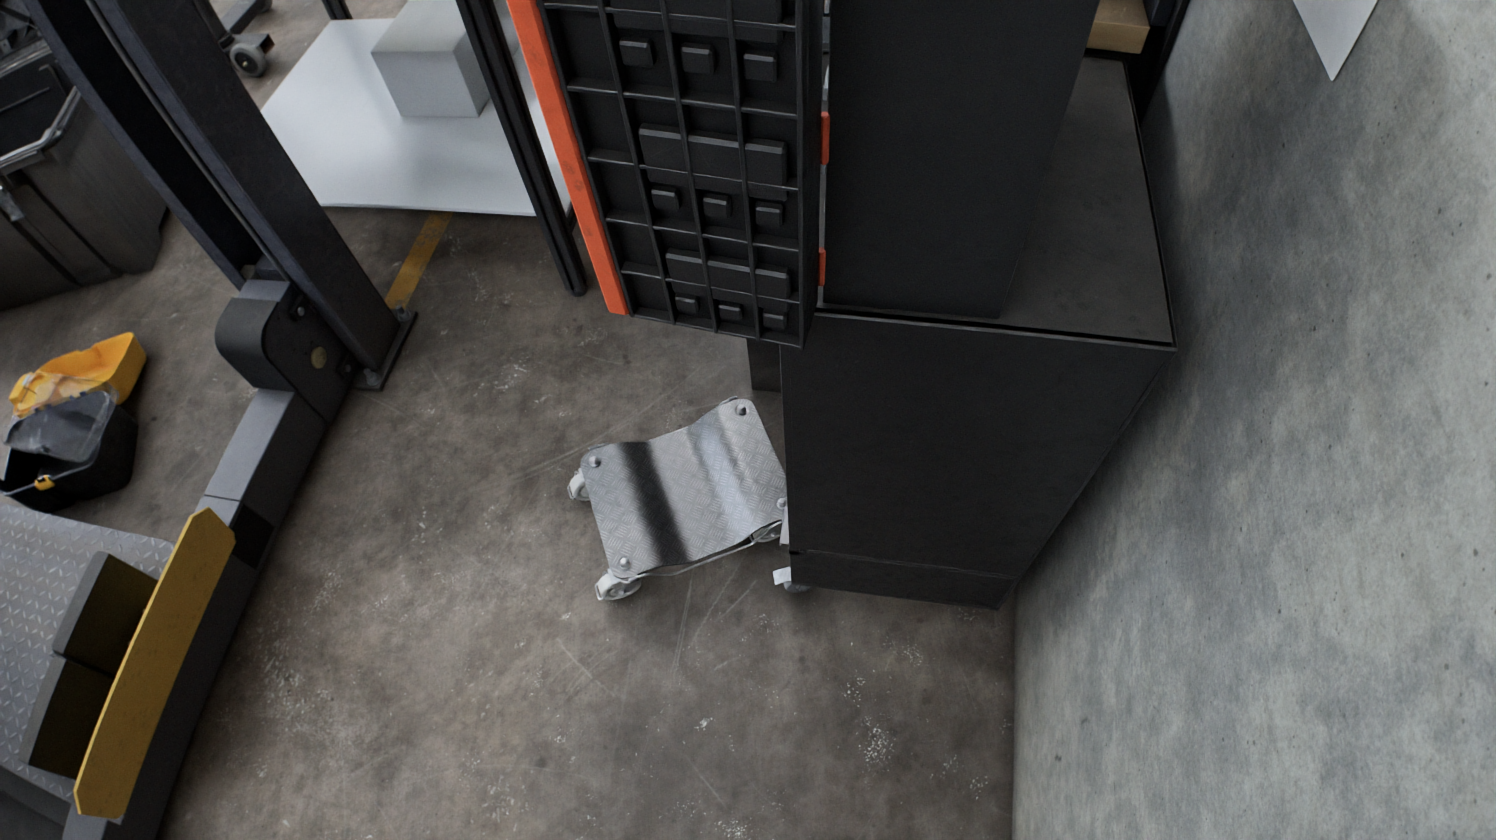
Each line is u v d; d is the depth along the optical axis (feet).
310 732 4.564
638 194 1.982
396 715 4.620
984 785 4.342
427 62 5.919
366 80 6.755
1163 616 2.598
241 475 4.900
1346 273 1.717
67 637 3.555
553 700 4.658
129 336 6.015
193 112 3.829
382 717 4.614
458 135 6.255
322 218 5.043
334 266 5.237
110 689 3.779
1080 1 1.486
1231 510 2.201
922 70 1.683
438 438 5.647
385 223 6.847
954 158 1.876
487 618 4.933
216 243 4.948
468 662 4.787
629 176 1.934
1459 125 1.325
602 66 1.664
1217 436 2.346
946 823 4.245
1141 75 3.359
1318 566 1.724
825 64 3.056
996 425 2.804
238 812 4.307
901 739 4.490
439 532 5.255
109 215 6.111
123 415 5.608
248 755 4.486
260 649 4.841
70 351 6.243
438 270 6.516
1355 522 1.600
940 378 2.605
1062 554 3.937
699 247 2.097
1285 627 1.832
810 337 2.514
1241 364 2.230
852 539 3.909
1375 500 1.537
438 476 5.482
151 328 6.329
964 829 4.225
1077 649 3.504
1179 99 2.880
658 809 4.327
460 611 4.961
